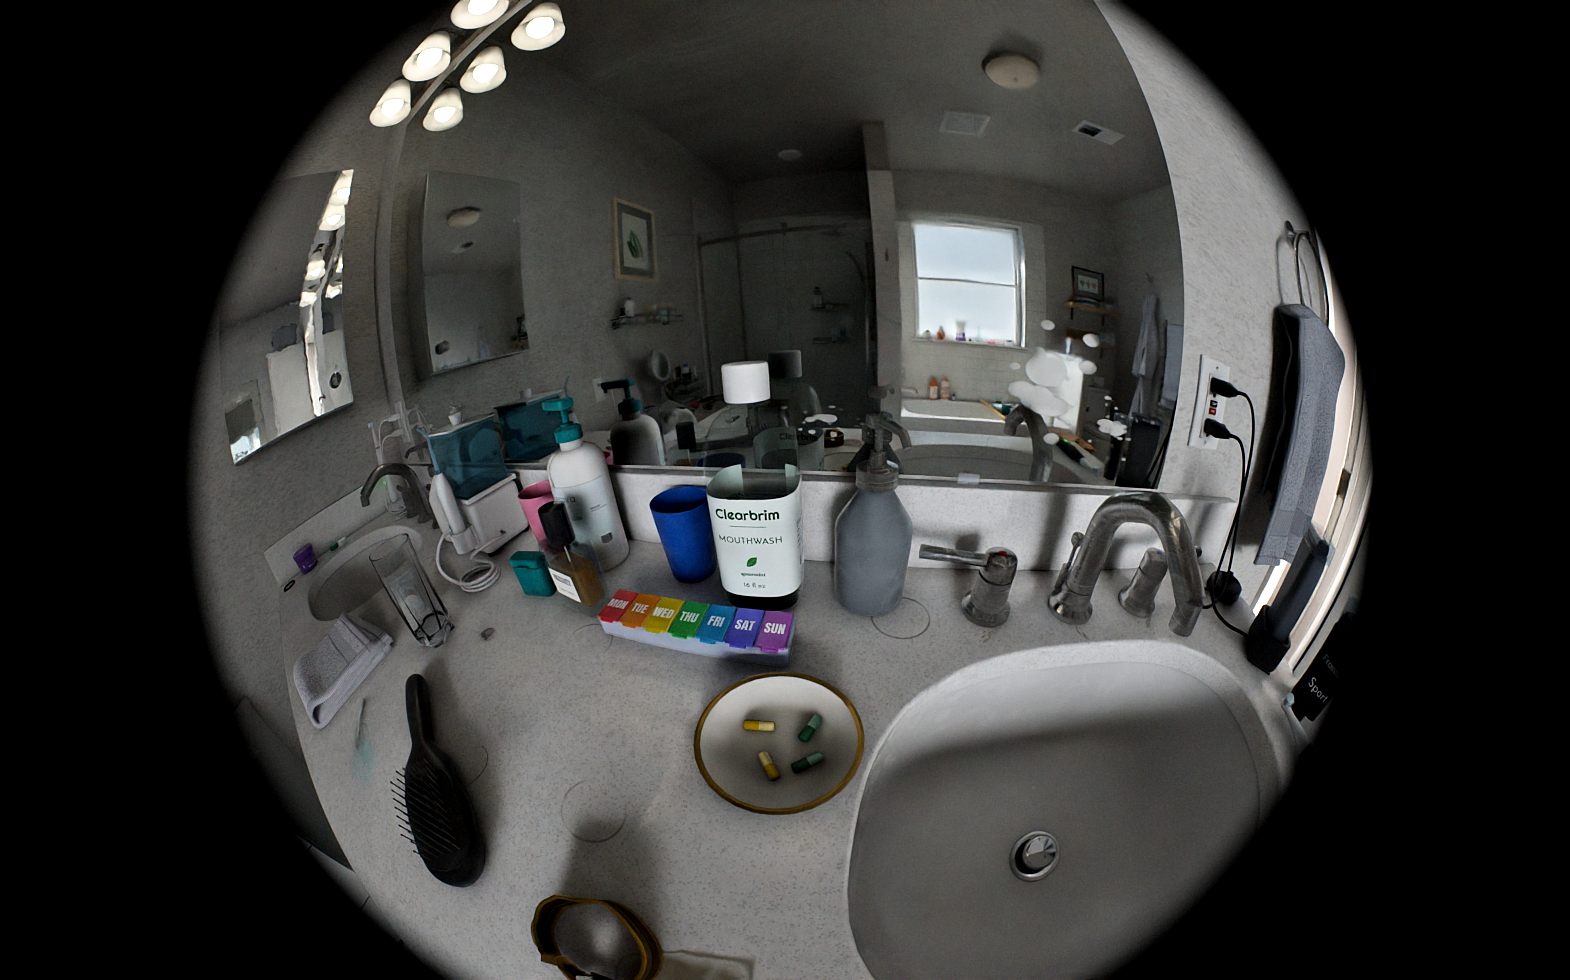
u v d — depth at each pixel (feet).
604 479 1.275
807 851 0.454
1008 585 0.906
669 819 0.515
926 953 0.340
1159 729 0.619
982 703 0.922
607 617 0.990
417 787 0.346
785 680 0.797
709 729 0.681
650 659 0.943
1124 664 0.757
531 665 0.877
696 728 0.666
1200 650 0.544
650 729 0.728
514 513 1.568
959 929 0.394
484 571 1.323
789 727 0.718
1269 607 0.372
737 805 0.501
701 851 0.453
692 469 1.409
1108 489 0.984
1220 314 0.538
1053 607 0.928
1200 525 0.821
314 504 1.281
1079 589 0.852
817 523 1.284
